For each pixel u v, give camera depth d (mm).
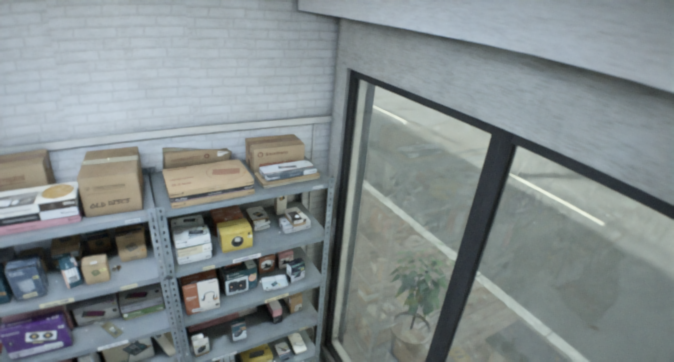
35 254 1506
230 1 1764
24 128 1536
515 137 1255
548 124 1115
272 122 2137
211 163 1890
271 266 2336
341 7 1559
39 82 1495
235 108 2015
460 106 1417
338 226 2552
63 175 1710
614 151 952
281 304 2575
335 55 2175
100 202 1500
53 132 1610
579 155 1043
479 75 1315
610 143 959
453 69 1417
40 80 1494
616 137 942
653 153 864
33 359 1577
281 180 1899
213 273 1981
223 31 1811
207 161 1916
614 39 688
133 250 1785
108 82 1647
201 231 1845
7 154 1501
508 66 1205
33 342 1569
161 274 1722
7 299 1431
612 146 955
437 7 1094
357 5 1455
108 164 1546
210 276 1958
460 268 1585
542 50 832
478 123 1385
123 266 1759
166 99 1816
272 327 2388
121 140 1768
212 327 2336
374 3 1358
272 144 2019
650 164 874
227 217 2032
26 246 1746
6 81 1421
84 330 1784
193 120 1929
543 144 1141
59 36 1463
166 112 1843
